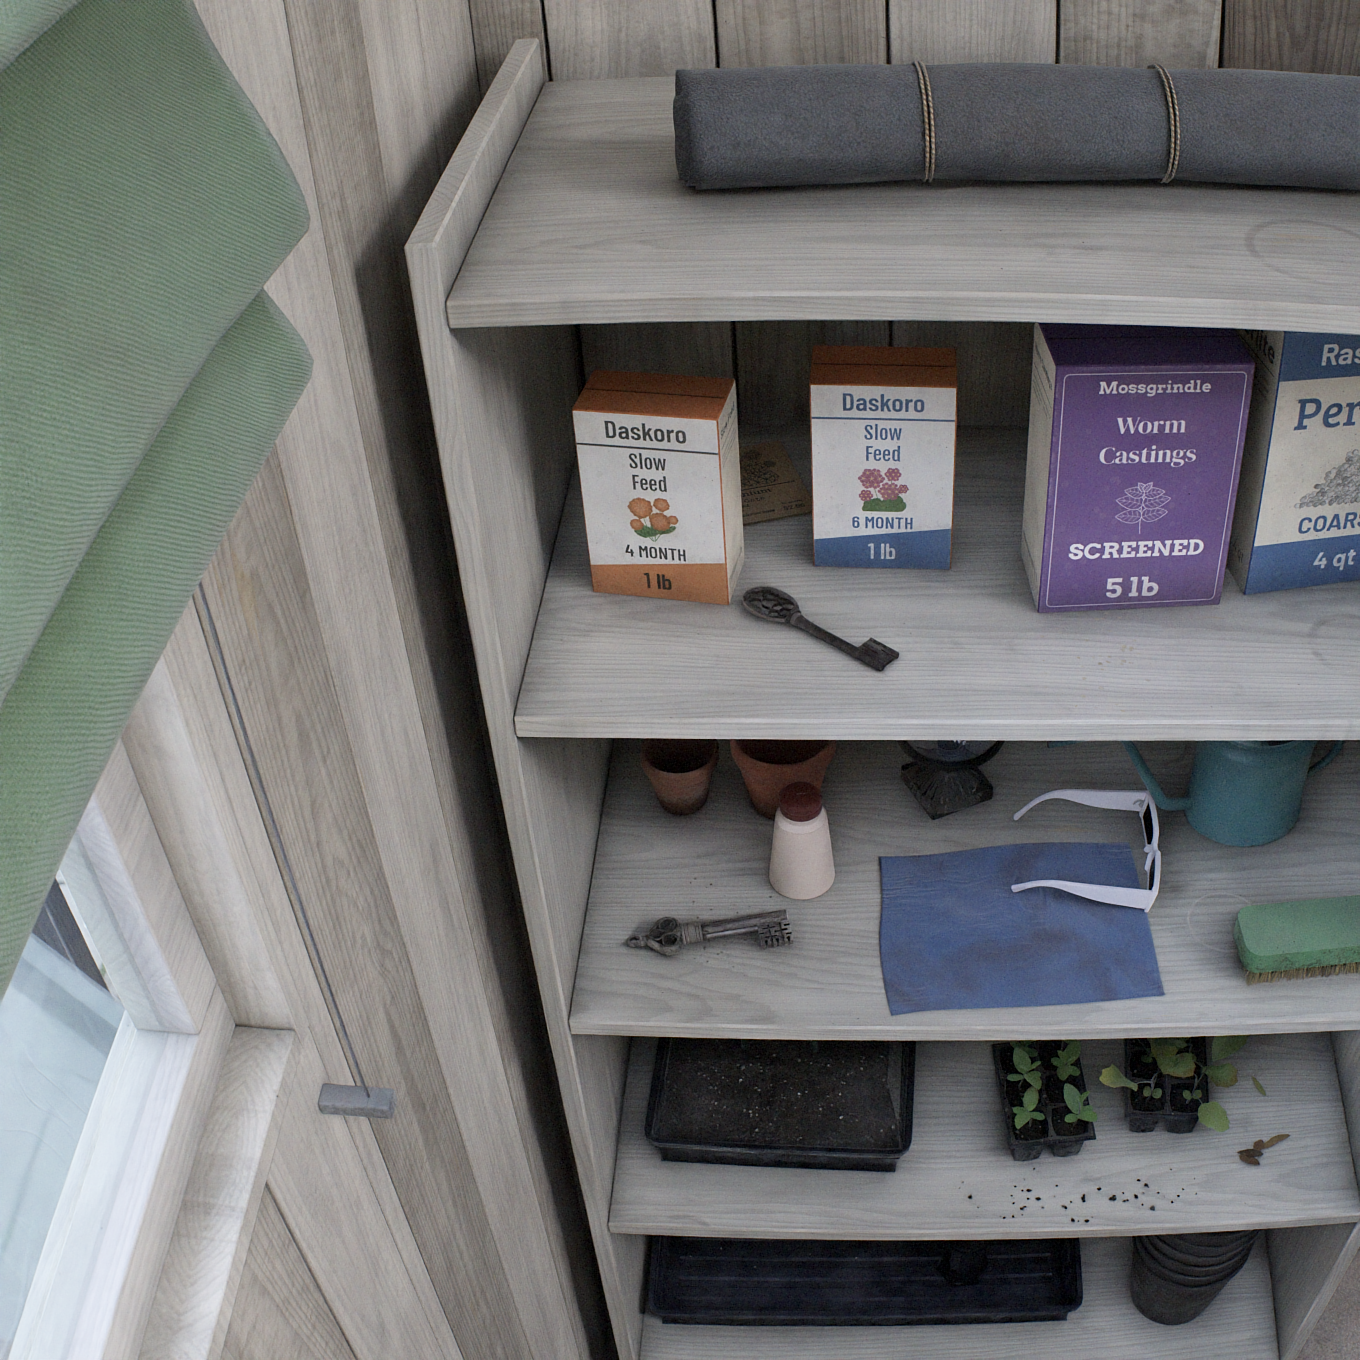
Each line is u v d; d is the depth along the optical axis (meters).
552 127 1.196
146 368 0.483
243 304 0.550
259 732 0.843
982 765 1.640
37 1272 0.788
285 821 0.883
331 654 0.966
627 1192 1.693
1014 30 1.232
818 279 0.968
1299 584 1.248
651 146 1.150
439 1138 1.210
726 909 1.520
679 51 1.275
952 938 1.467
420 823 1.171
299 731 0.908
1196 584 1.229
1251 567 1.231
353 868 1.008
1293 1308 1.794
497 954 1.427
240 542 0.813
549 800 1.349
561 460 1.395
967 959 1.450
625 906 1.531
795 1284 1.990
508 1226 1.455
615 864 1.573
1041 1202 1.638
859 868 1.547
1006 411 1.472
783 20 1.249
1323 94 0.994
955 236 1.005
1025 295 0.942
